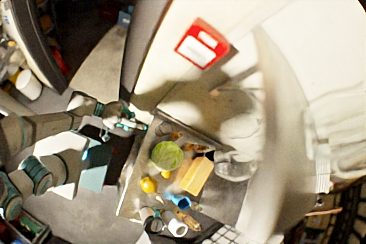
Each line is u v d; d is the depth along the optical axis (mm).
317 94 207
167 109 603
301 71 190
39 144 365
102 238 954
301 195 97
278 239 827
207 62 244
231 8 156
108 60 1484
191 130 709
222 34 209
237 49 229
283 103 91
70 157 441
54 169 328
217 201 953
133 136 1465
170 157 516
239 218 691
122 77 446
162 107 600
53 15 551
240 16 164
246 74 272
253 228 58
